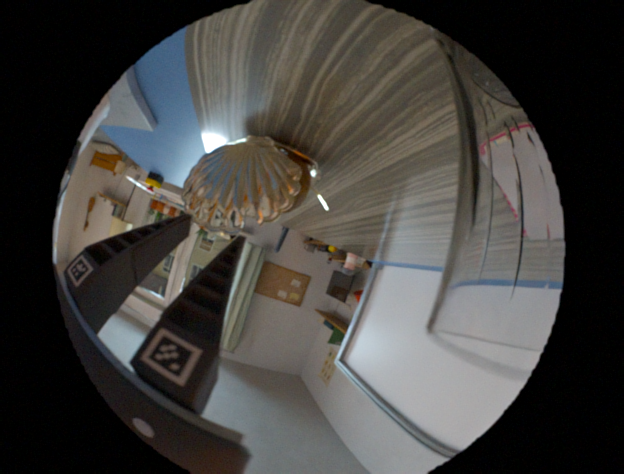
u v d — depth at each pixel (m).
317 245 2.600
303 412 1.903
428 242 0.476
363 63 0.112
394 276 1.021
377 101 0.151
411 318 0.806
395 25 0.056
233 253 0.107
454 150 0.163
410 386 0.631
